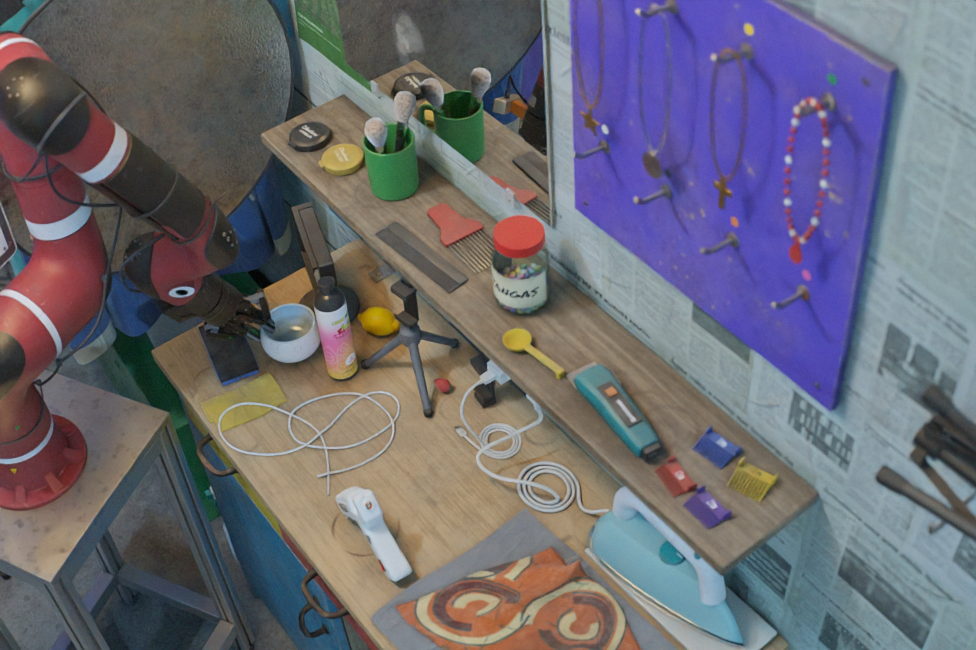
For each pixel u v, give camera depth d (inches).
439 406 84.16
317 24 84.39
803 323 54.50
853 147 46.65
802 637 68.26
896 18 42.40
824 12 45.28
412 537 76.85
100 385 130.40
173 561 114.20
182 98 83.99
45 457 80.67
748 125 51.36
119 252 87.59
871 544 58.68
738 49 49.57
